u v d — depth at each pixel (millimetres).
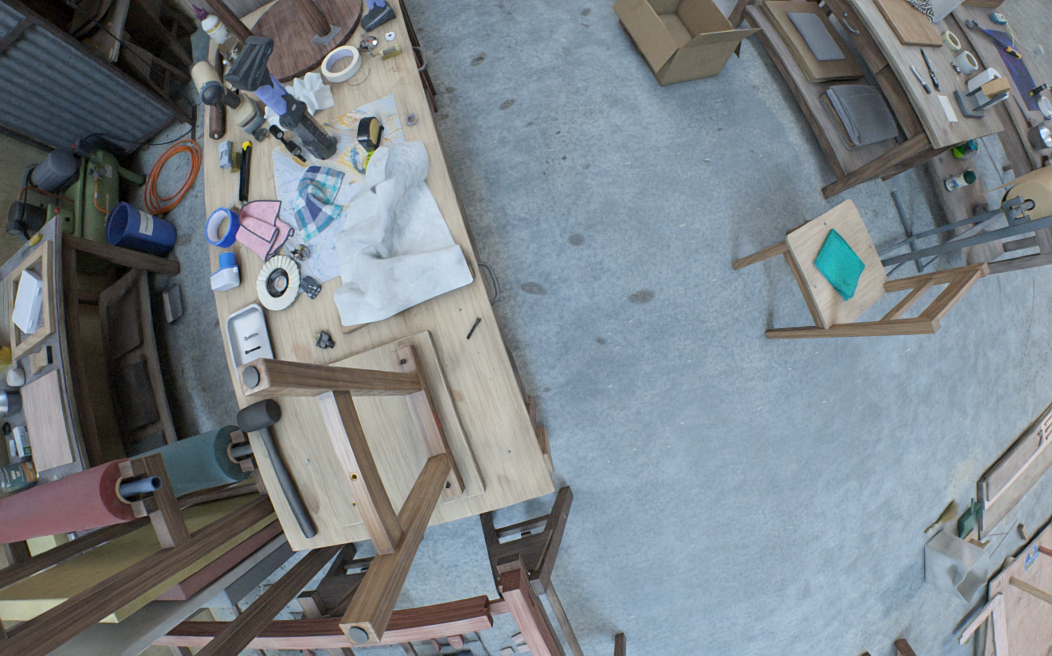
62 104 997
